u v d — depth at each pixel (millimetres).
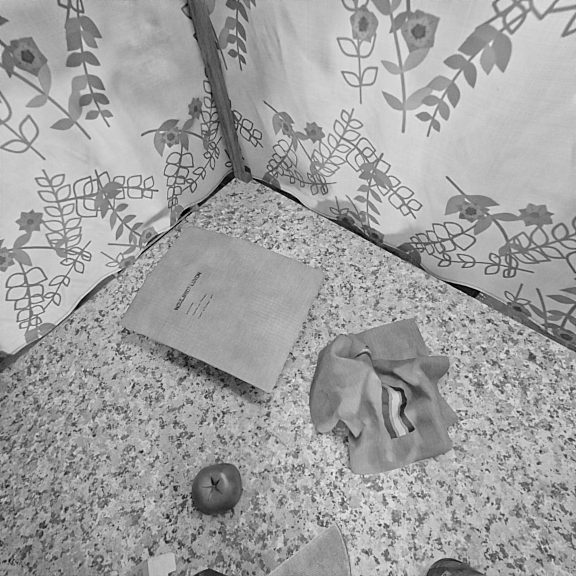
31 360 589
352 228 972
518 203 425
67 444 510
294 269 561
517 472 441
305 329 572
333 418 434
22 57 407
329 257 644
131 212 639
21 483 489
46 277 567
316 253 651
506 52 320
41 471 494
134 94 530
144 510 456
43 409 542
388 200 560
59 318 620
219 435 497
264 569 413
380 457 455
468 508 426
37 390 559
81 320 622
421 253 597
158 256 683
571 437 456
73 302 632
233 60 563
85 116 492
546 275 470
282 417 502
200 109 631
